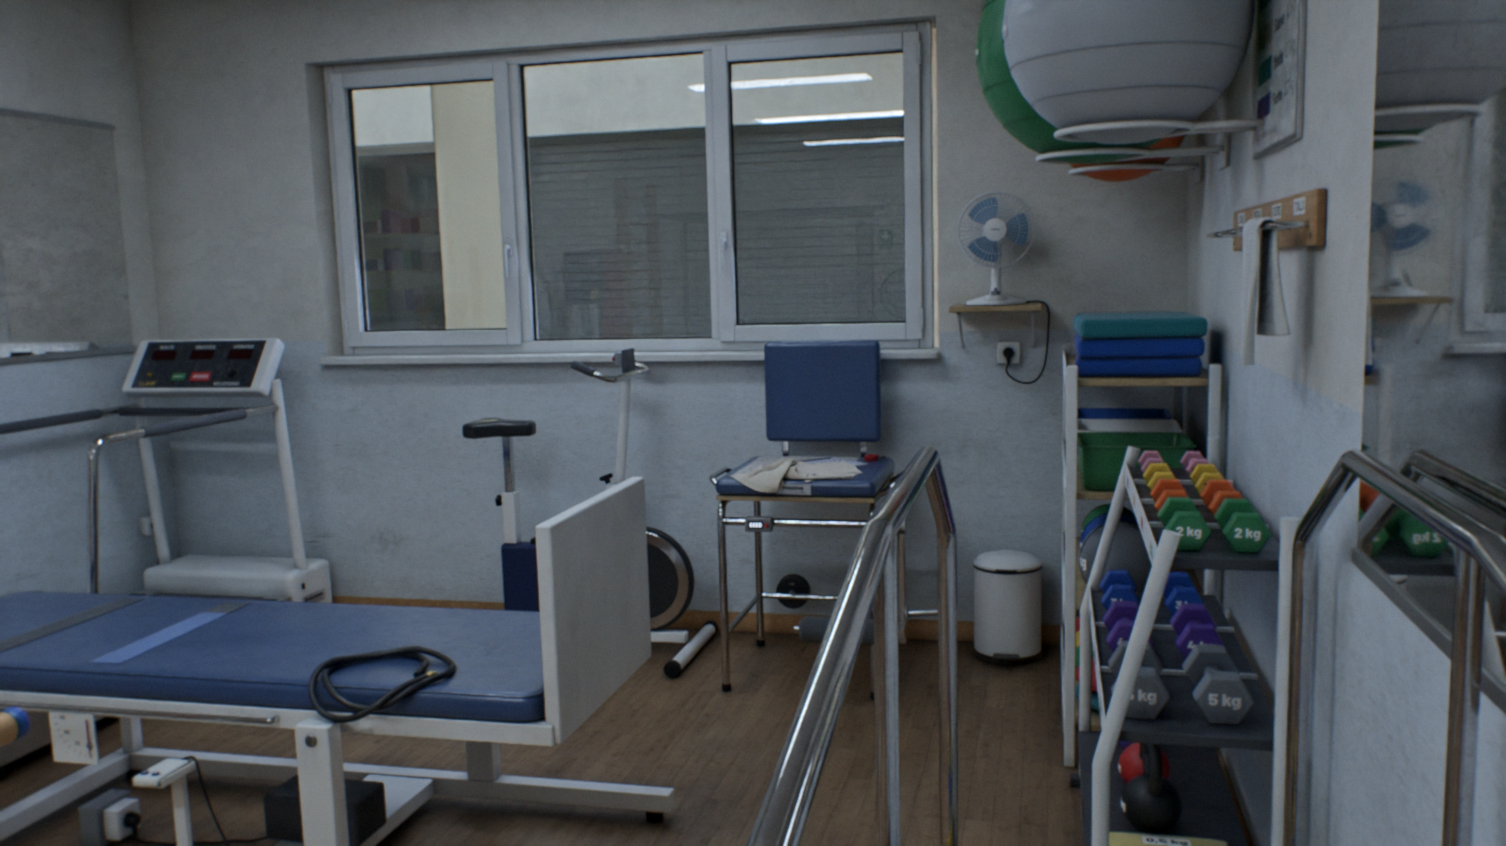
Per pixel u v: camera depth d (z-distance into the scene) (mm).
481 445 5103
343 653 2865
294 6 5033
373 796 3035
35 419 4565
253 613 3237
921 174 4615
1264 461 2735
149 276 5333
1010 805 3282
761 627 4727
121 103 5167
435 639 2956
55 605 3379
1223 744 2272
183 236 5302
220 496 5436
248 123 5155
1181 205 4335
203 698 2728
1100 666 2650
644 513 3059
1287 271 2478
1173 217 4347
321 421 5265
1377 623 1783
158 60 5215
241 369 4904
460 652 2847
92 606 3357
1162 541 2224
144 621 3190
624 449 4590
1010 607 4404
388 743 3844
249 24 5092
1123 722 2356
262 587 5014
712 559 4930
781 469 4082
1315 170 2219
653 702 4147
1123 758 2975
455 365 5081
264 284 5240
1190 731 2302
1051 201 4437
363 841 2994
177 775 2618
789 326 4791
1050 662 4449
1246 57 3017
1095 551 3500
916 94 4558
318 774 2583
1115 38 2556
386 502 5244
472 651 2852
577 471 5017
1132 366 3403
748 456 4836
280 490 5360
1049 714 3937
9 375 4619
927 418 4649
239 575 5040
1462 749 1236
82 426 4968
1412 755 1608
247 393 4868
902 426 4676
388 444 5204
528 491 5081
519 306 5051
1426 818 1547
